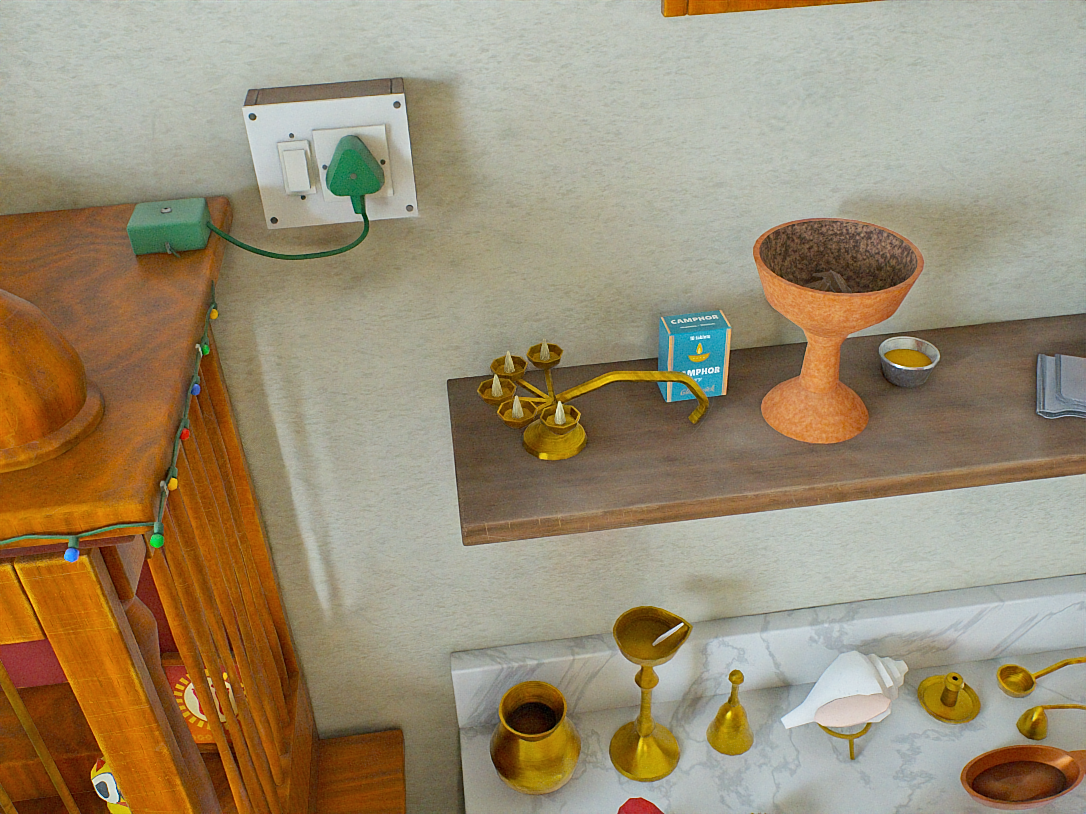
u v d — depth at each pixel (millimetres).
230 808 1016
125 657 604
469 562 1094
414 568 1089
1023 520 1165
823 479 820
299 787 1046
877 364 945
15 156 786
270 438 969
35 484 528
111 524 519
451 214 860
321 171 778
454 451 867
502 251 885
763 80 826
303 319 900
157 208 734
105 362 618
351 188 767
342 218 807
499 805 1125
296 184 777
